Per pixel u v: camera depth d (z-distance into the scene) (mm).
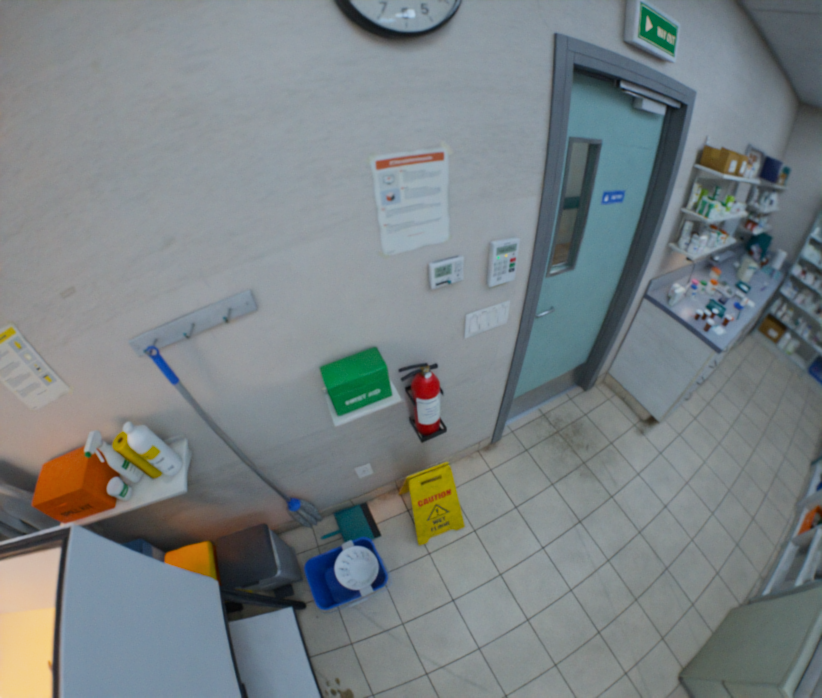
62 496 584
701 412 1989
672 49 590
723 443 1755
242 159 531
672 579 1225
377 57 491
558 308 1542
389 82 539
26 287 413
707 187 1297
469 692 1028
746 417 1861
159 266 583
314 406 1112
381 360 965
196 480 1092
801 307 1845
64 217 396
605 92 796
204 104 422
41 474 620
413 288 960
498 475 1892
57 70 221
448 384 1381
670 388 1727
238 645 1046
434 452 1780
